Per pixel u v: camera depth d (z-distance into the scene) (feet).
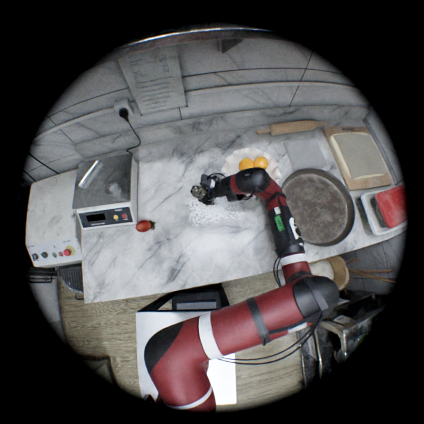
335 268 4.111
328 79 2.336
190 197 2.737
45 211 2.815
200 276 2.418
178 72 1.950
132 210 2.476
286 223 1.881
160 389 1.087
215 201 2.712
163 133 2.850
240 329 1.137
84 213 2.434
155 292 2.364
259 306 1.204
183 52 1.776
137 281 2.405
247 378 4.400
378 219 2.359
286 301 1.175
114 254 2.509
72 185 2.942
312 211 2.648
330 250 2.485
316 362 3.991
